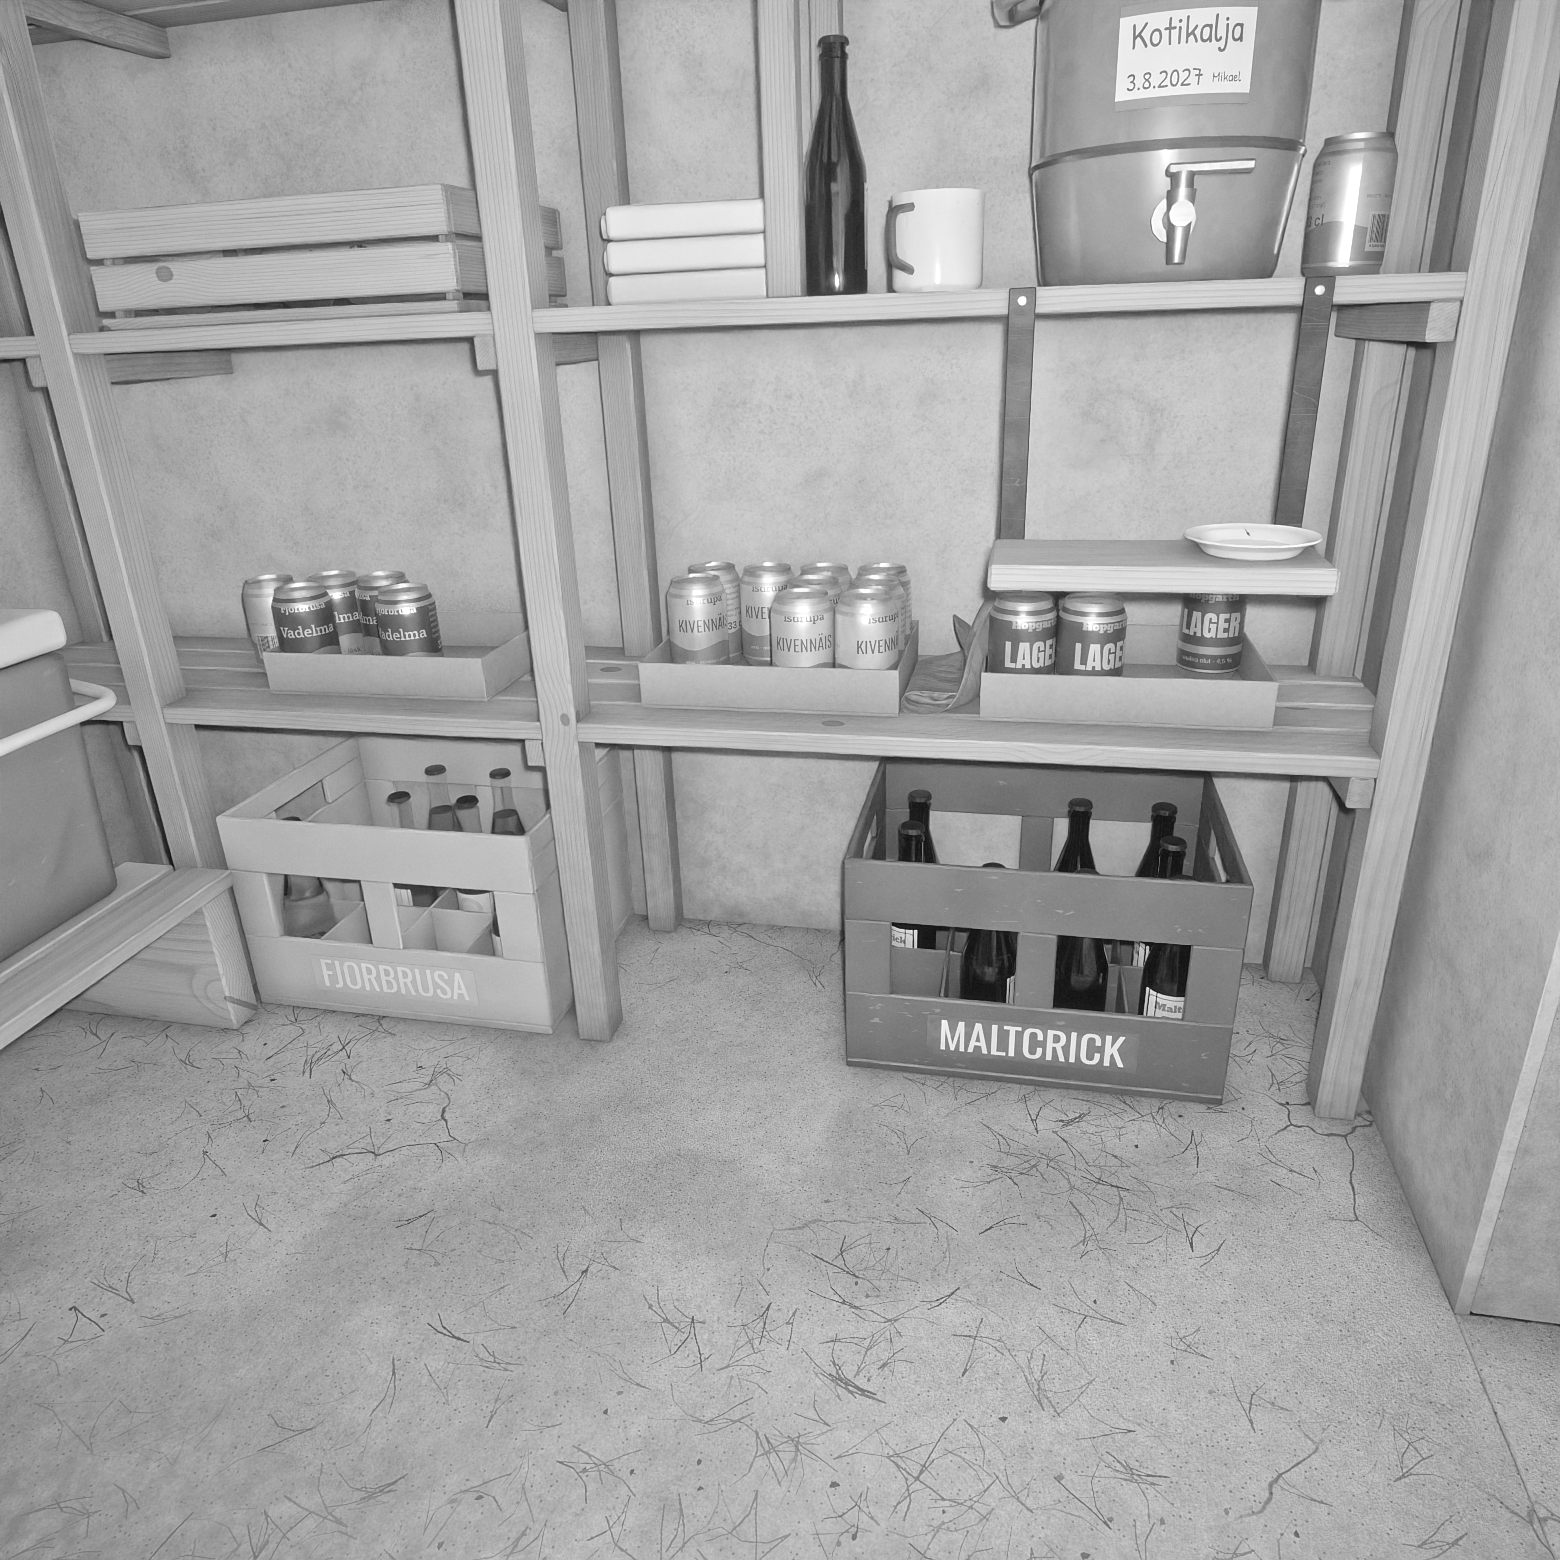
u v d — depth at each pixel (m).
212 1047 1.307
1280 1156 1.075
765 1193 1.056
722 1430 0.827
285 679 1.272
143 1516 0.777
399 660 1.230
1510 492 0.876
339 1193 1.074
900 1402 0.843
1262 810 1.324
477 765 1.533
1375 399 1.095
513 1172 1.094
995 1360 0.875
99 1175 1.107
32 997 1.059
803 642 1.124
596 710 1.183
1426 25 0.974
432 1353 0.899
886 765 1.399
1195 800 1.329
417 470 1.395
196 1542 0.758
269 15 1.226
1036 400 1.206
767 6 0.879
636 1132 1.143
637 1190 1.065
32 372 1.126
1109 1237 0.989
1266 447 1.174
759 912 1.533
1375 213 0.932
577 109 1.154
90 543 1.184
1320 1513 0.750
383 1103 1.200
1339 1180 1.042
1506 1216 0.855
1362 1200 1.017
